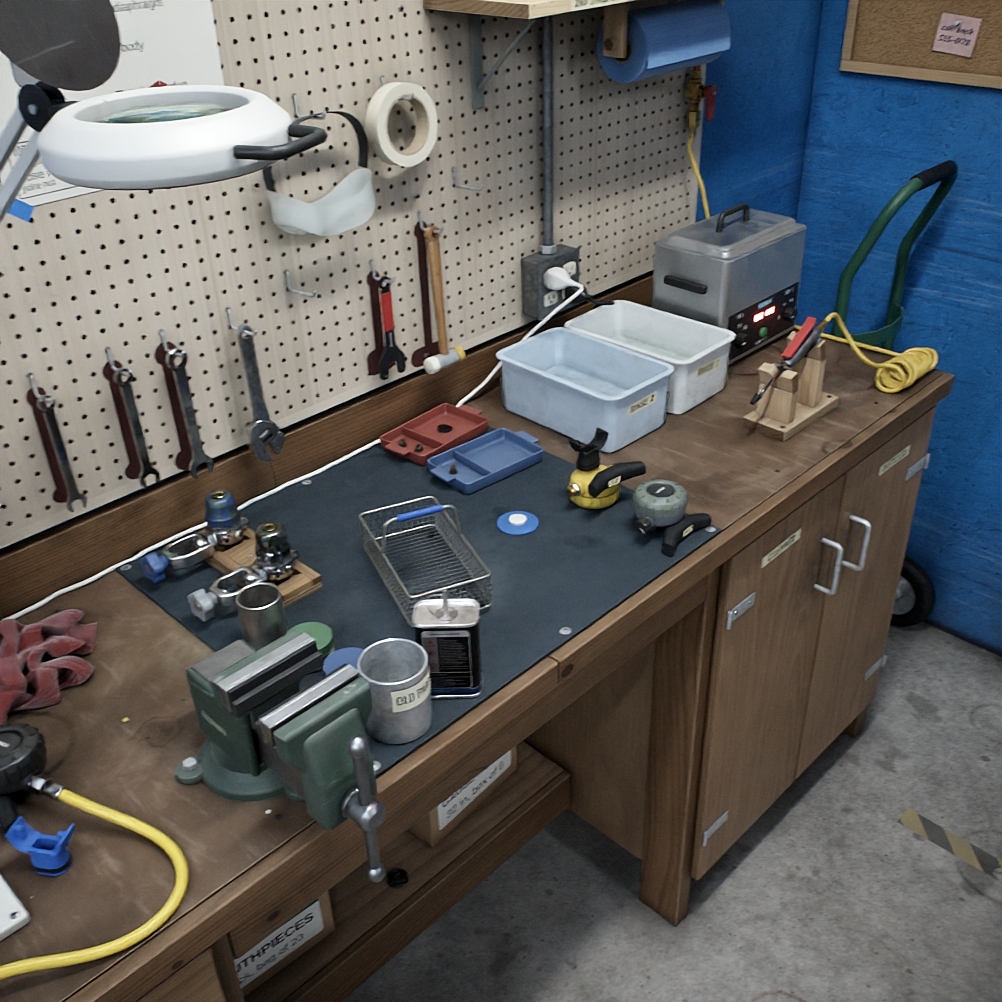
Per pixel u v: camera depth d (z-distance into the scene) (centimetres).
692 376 175.4
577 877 206.3
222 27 128.1
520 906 201.1
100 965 92.6
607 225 195.4
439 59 153.6
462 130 161.6
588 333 183.0
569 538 147.0
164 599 137.8
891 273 237.9
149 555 137.3
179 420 143.8
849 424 173.7
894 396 181.8
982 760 229.1
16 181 89.3
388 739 113.6
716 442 169.8
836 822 215.9
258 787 108.0
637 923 197.1
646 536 146.9
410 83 145.8
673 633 163.5
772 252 188.6
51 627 127.2
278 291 147.9
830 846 210.8
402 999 185.5
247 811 107.1
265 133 76.8
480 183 168.4
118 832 105.3
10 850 103.8
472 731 117.3
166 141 72.9
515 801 195.0
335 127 144.9
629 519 150.7
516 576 139.7
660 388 169.6
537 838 214.8
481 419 174.9
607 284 201.8
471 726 116.8
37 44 78.4
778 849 210.6
